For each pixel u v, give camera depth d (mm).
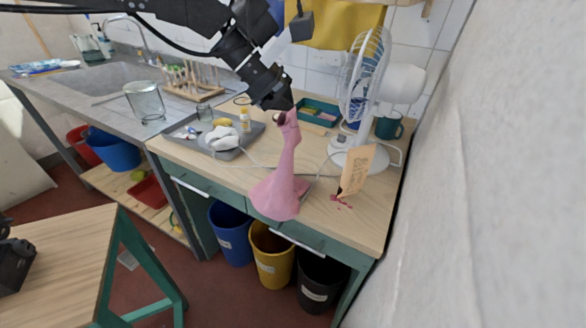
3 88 1498
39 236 550
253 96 398
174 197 967
